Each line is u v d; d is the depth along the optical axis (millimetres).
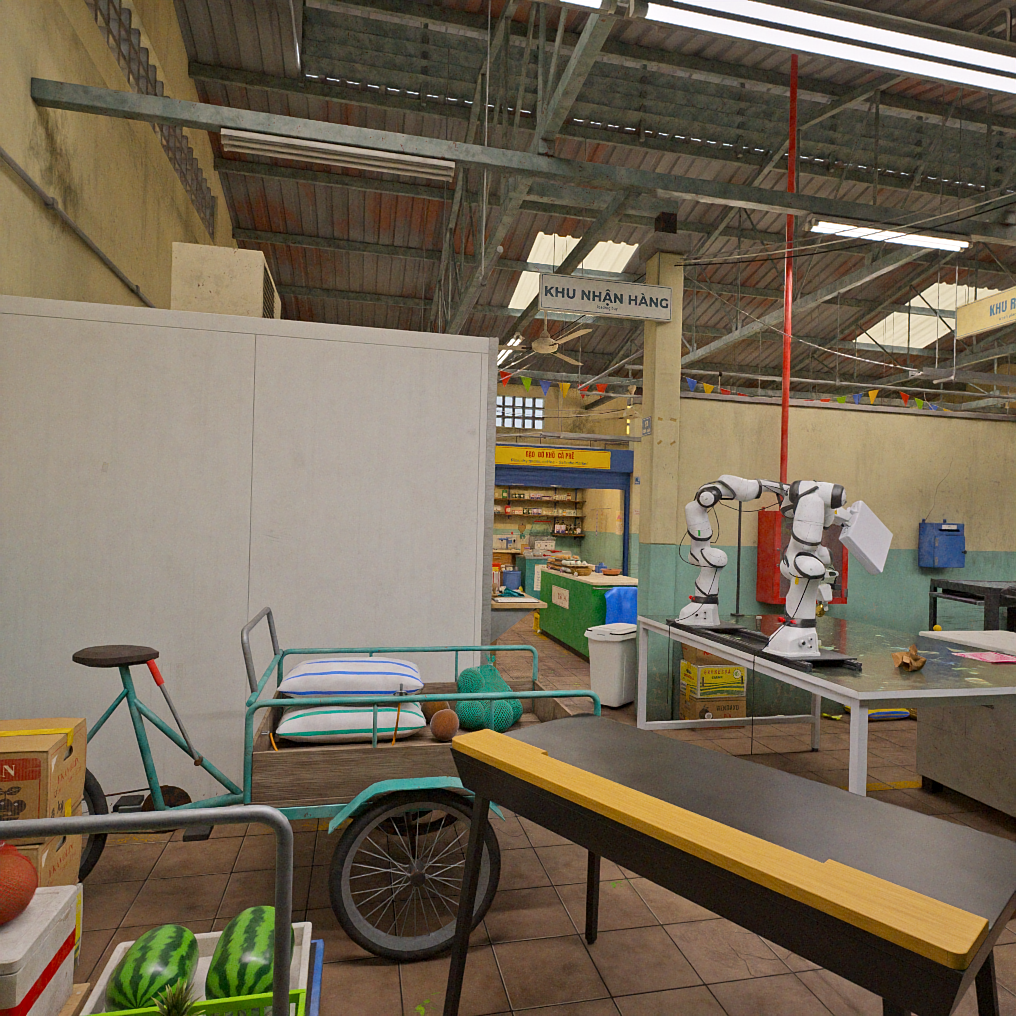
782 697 4913
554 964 2074
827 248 8862
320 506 3153
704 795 1549
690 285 9656
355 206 8017
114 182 4407
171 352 3009
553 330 10953
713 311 10571
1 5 3015
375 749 2108
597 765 1723
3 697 2870
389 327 10724
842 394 10853
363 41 6391
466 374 3302
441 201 8012
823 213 4275
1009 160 8086
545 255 9074
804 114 7387
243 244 8684
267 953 1531
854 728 2217
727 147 7284
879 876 1207
